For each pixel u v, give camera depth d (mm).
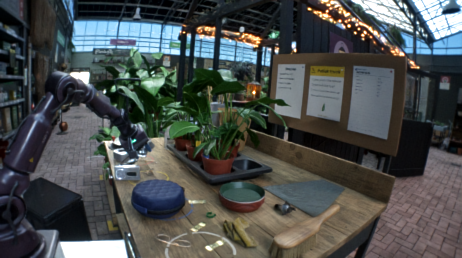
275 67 1406
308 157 1205
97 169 2945
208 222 699
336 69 1044
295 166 1283
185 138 1268
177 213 733
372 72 882
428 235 1649
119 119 719
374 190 880
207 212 743
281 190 959
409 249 1497
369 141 923
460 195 2466
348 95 1004
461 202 2259
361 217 733
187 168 1152
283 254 511
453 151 5146
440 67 8951
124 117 726
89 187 2385
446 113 8850
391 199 2513
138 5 11708
